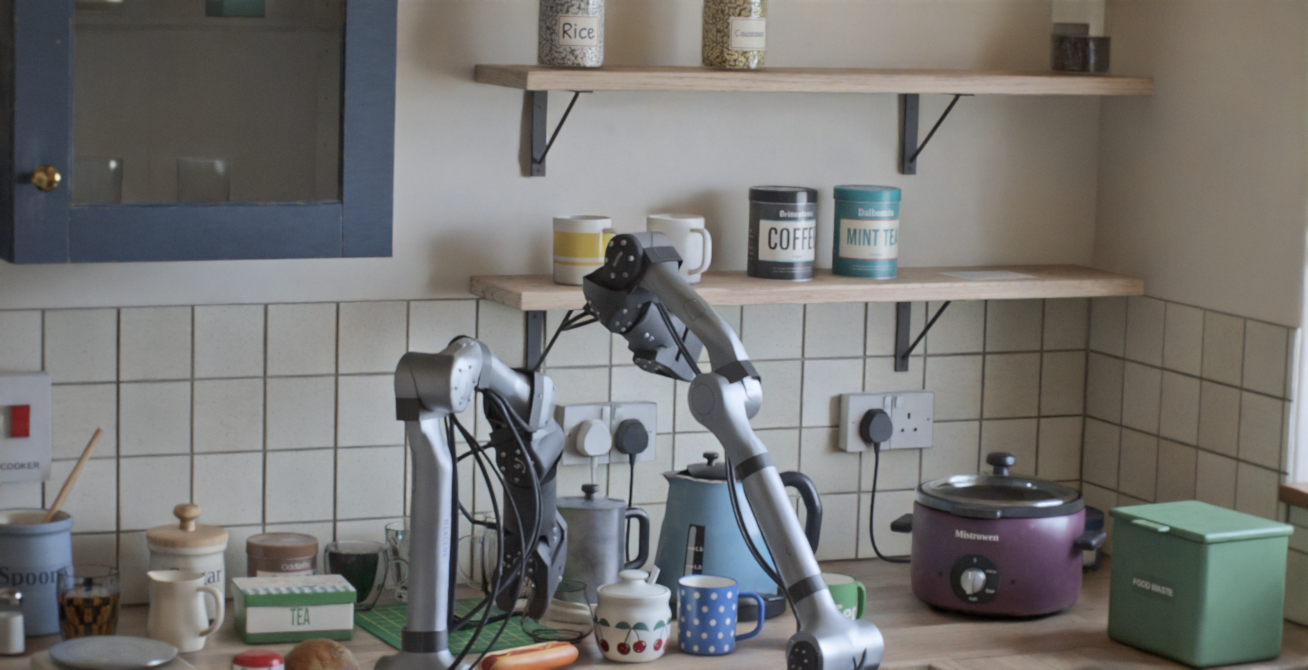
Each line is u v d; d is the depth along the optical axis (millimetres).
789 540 3663
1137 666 3952
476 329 4287
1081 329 4699
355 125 3860
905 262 4563
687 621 3945
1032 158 4630
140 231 3763
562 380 4349
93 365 4062
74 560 4086
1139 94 4449
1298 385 4225
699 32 4372
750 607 4146
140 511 4115
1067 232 4674
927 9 4521
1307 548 4195
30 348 4022
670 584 4171
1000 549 4162
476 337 4289
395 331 4233
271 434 4179
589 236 4160
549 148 4246
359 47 3848
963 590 4182
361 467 4240
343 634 3962
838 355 4528
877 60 4497
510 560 3673
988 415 4649
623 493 4412
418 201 4230
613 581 4089
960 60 4555
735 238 4440
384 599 4223
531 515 3636
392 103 3877
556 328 4333
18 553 3902
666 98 4365
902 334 4561
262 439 4178
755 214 4317
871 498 4531
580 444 4322
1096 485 4701
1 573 3908
